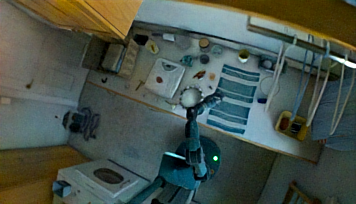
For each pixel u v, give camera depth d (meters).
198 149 0.879
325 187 0.855
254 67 1.253
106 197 1.450
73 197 1.448
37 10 0.817
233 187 1.992
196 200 2.068
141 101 1.421
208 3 0.434
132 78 1.469
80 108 2.656
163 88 1.360
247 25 0.475
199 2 0.444
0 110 1.479
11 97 1.582
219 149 2.008
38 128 2.048
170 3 1.013
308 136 1.096
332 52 0.411
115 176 2.007
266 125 1.181
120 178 1.925
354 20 0.334
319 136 0.894
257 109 1.211
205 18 1.059
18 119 1.727
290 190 1.259
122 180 1.821
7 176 1.229
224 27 1.085
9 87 1.531
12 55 1.473
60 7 0.690
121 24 0.866
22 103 1.739
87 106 2.625
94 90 2.632
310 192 0.991
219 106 1.271
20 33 1.476
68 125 2.391
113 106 2.510
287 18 0.379
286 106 1.164
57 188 1.433
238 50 1.297
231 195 1.982
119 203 0.655
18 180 1.276
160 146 2.270
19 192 1.228
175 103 1.347
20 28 1.455
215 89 1.299
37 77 1.856
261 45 1.122
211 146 1.891
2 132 1.544
